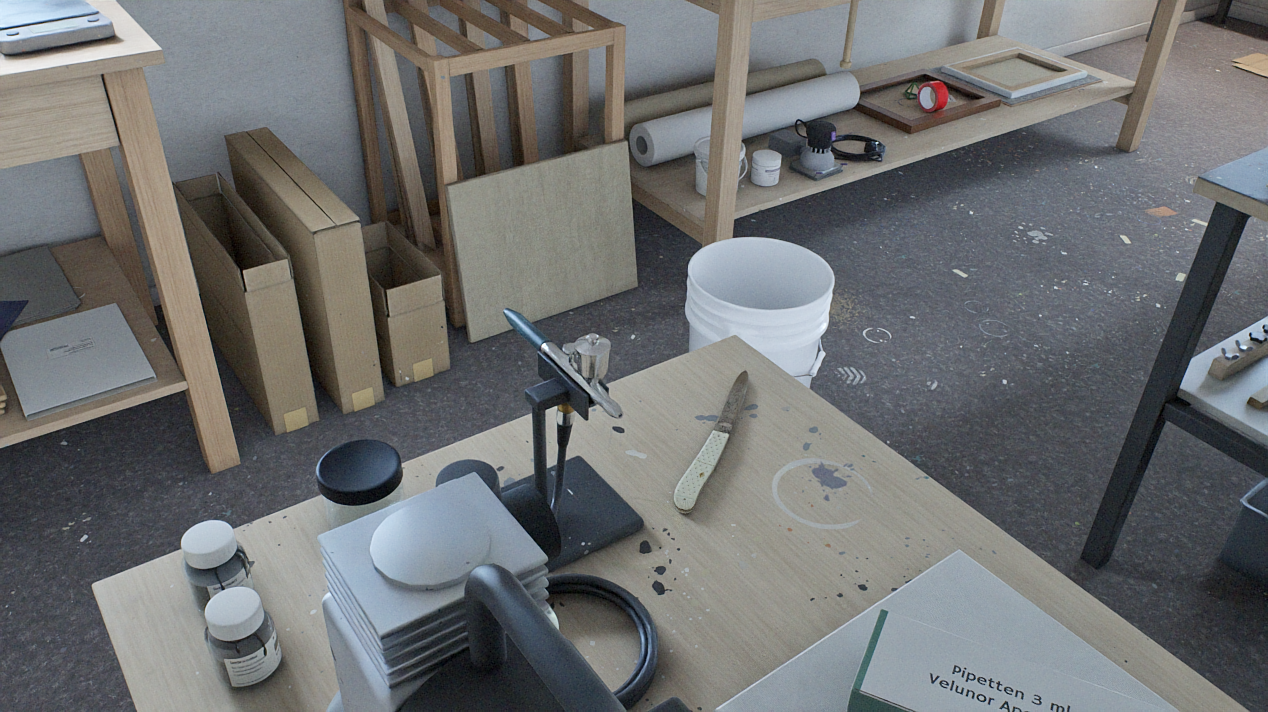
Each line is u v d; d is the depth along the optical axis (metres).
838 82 3.203
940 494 0.853
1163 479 2.224
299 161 2.322
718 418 0.927
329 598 0.440
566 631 0.726
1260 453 1.666
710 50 3.328
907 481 0.865
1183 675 0.710
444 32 2.419
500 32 2.450
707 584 0.765
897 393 2.450
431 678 0.400
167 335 2.560
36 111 1.644
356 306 2.202
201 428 2.082
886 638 0.646
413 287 2.297
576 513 0.807
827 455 0.889
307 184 2.229
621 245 2.724
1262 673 1.810
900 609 0.725
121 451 2.202
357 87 2.662
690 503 0.823
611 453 0.883
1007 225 3.171
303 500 2.096
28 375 1.999
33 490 2.097
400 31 2.694
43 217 2.410
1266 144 3.749
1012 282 2.890
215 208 2.405
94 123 1.702
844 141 3.105
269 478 2.146
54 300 2.214
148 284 2.632
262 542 0.787
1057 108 3.375
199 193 2.367
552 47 2.383
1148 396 1.787
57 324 2.144
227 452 2.145
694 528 0.812
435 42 2.765
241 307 2.117
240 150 2.360
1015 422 2.372
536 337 0.774
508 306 2.587
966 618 0.720
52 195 2.398
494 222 2.481
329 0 2.549
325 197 2.181
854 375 2.505
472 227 2.452
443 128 2.321
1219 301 2.838
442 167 2.370
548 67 3.007
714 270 2.291
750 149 3.037
